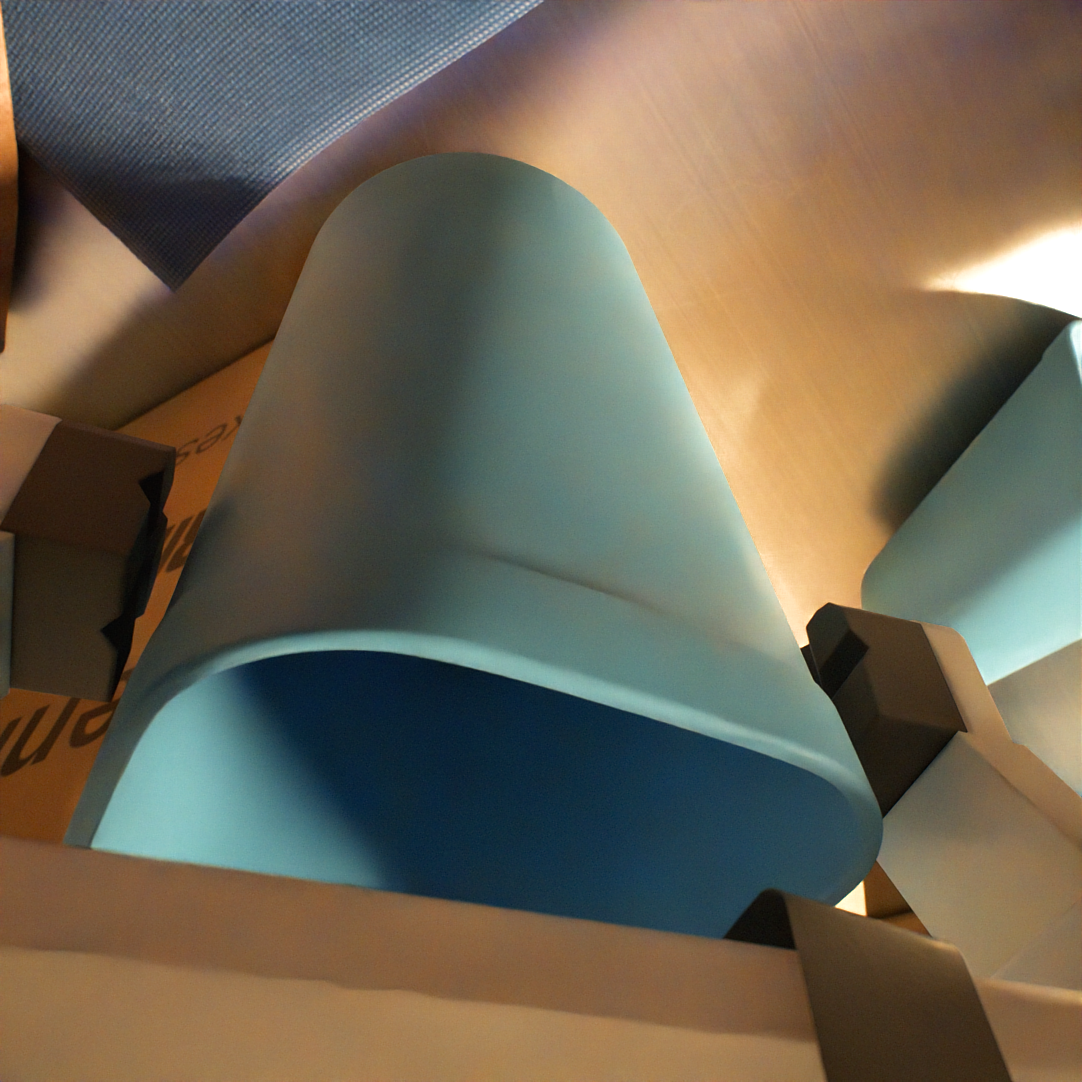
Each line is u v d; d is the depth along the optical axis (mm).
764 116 268
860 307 298
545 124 276
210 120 285
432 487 83
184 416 319
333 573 73
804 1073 58
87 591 85
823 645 111
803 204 281
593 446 98
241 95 279
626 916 122
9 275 314
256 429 99
